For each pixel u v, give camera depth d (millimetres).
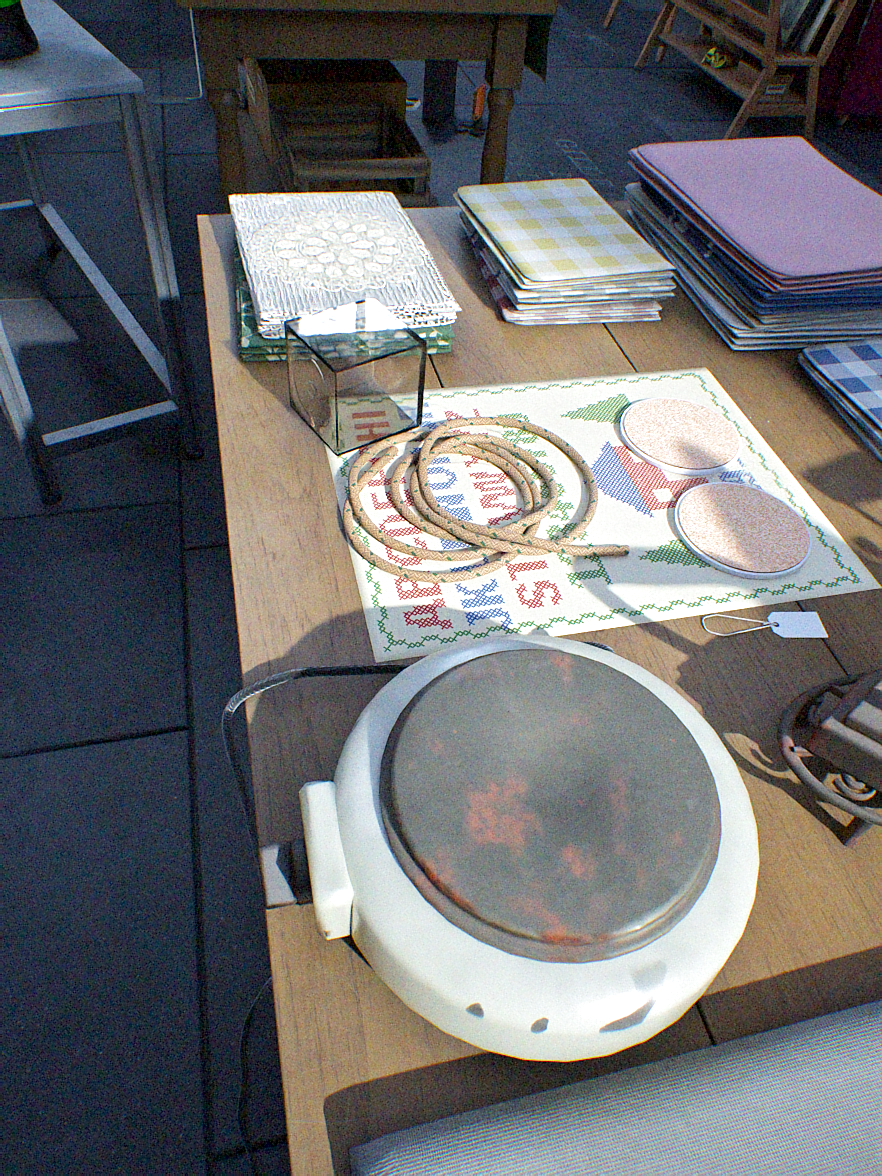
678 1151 332
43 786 1256
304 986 379
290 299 728
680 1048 372
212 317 764
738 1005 386
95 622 1477
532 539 567
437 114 3275
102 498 1695
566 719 394
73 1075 1003
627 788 371
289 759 457
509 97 1856
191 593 1538
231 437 646
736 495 631
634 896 338
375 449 638
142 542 1619
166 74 3478
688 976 334
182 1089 1001
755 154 936
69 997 1061
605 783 372
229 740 511
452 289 831
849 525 626
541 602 550
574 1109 339
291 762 456
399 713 404
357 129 2335
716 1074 351
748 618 554
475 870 340
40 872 1167
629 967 330
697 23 4680
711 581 575
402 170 2033
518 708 397
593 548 577
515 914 329
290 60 2613
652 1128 337
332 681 495
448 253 884
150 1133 969
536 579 564
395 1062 360
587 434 681
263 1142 972
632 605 554
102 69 1293
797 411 726
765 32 3142
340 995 377
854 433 709
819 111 3746
